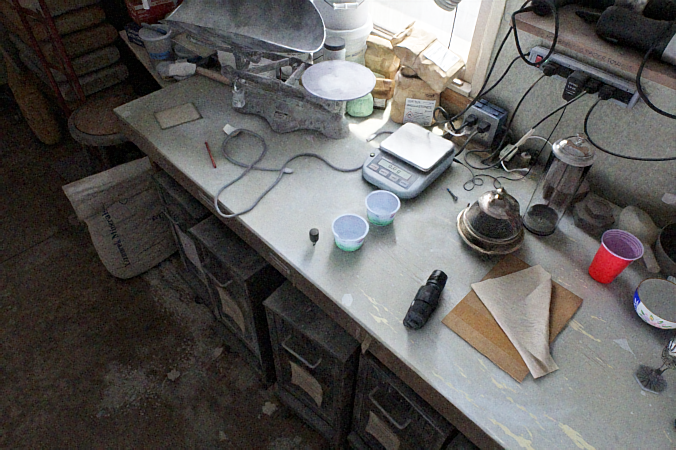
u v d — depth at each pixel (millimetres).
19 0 2428
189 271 1988
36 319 2114
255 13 1503
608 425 957
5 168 2773
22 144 2924
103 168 2789
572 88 1226
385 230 1294
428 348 1060
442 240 1276
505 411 970
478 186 1424
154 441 1784
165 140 1528
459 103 1579
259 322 1554
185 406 1875
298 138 1555
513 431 943
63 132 3015
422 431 1179
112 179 1907
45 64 2462
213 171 1435
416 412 1148
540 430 946
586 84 1203
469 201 1380
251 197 1365
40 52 2416
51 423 1816
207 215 1541
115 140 2038
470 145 1523
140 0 1966
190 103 1661
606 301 1159
